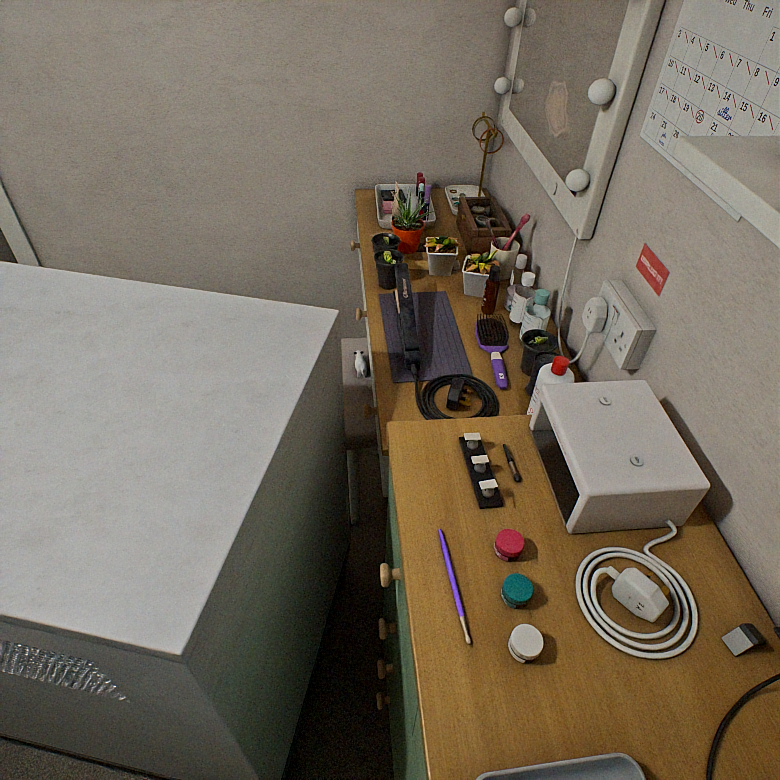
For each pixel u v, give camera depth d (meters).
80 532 0.664
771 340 0.654
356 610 1.551
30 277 1.049
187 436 0.777
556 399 0.792
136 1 1.404
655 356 0.897
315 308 1.005
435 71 1.582
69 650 0.639
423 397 1.098
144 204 1.770
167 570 0.632
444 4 1.472
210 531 0.670
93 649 0.616
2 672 0.786
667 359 0.864
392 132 1.689
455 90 1.623
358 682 1.416
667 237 0.850
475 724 0.575
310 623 1.195
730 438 0.731
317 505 1.080
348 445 1.437
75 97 1.540
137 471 0.731
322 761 1.290
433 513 0.759
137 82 1.529
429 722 0.575
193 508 0.693
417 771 0.698
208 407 0.819
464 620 0.648
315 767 1.281
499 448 0.847
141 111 1.581
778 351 0.644
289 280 2.017
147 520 0.678
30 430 0.776
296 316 0.986
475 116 1.679
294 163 1.725
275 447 0.768
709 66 0.736
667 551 0.728
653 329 0.890
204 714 0.722
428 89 1.614
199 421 0.798
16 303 0.988
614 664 0.623
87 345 0.912
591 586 0.678
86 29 1.434
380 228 1.604
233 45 1.490
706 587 0.693
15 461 0.737
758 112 0.655
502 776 0.525
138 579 0.623
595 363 1.111
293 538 0.938
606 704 0.593
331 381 1.031
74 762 1.274
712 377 0.761
